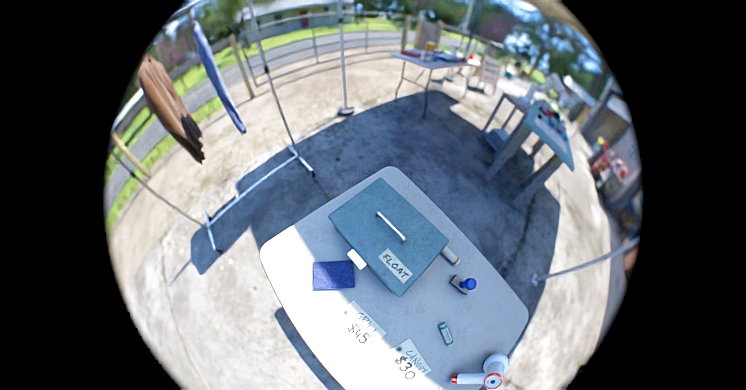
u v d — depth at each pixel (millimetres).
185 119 495
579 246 1092
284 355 696
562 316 714
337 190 1367
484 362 252
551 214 1334
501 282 380
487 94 2924
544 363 501
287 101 2191
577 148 2569
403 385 244
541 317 775
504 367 200
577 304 722
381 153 1611
